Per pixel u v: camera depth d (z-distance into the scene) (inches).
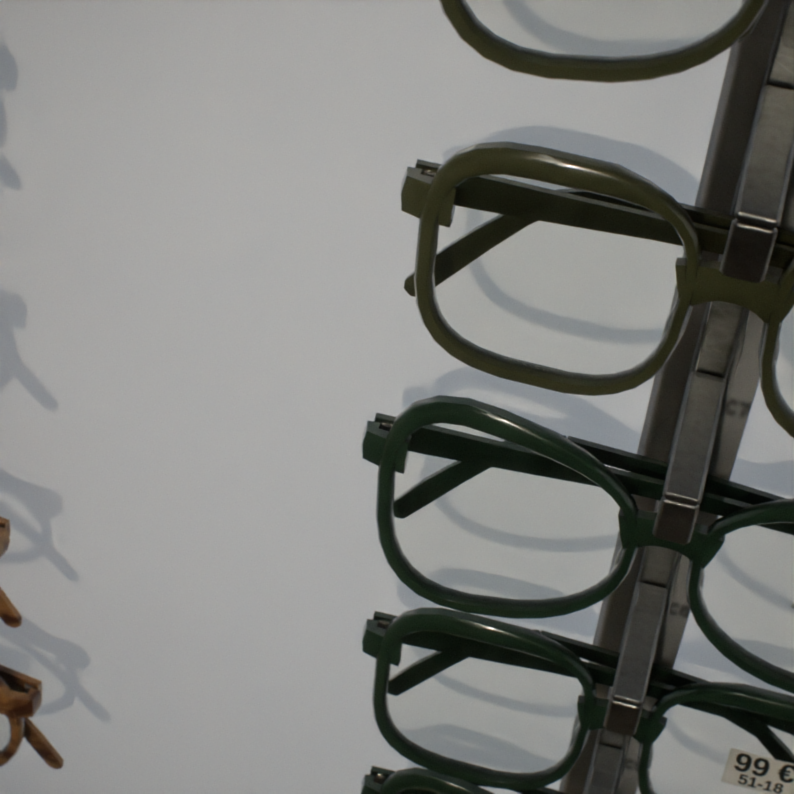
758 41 14.18
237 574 22.79
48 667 25.72
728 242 13.73
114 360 20.27
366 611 22.68
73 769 27.84
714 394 16.64
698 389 16.66
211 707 25.40
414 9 15.69
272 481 21.19
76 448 21.67
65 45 17.00
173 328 19.61
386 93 16.46
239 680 24.67
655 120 15.93
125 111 17.43
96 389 20.74
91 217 18.64
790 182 15.11
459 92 16.24
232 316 19.23
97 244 18.92
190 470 21.43
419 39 15.92
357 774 25.76
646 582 19.37
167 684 25.24
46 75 17.34
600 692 21.39
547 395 18.90
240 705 25.16
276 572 22.54
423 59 16.07
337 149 17.11
